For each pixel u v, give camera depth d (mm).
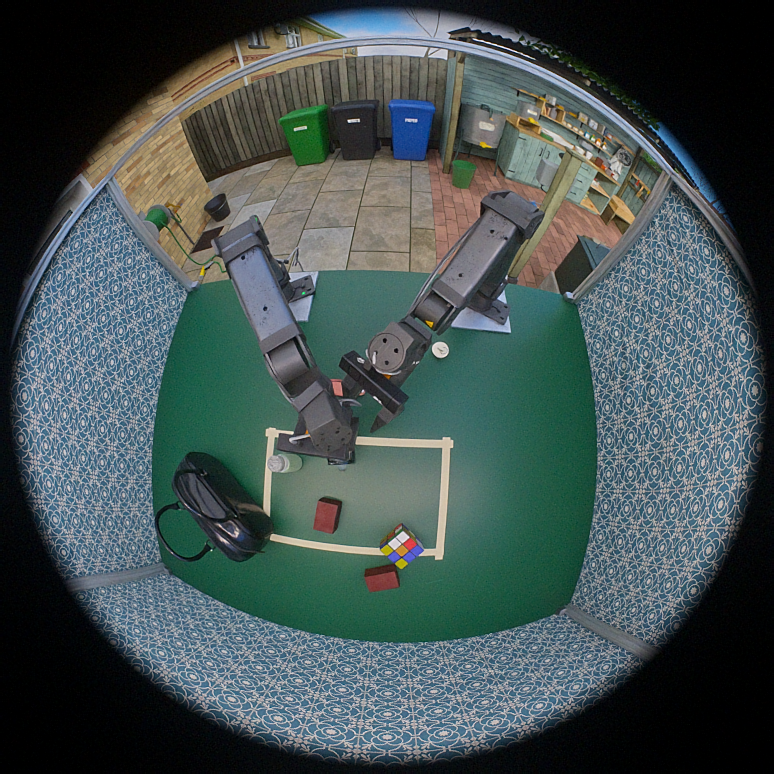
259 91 947
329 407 353
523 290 759
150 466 602
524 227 293
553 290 1317
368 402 667
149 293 560
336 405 385
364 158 2219
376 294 749
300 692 179
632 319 468
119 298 415
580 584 480
